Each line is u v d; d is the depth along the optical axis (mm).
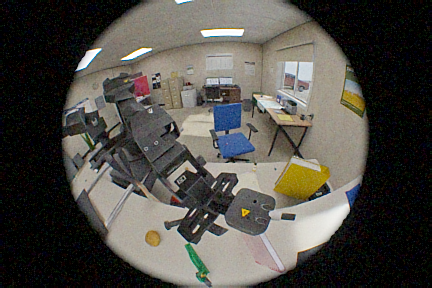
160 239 194
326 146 997
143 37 1448
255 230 69
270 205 87
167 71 3923
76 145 1425
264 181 672
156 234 188
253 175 714
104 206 225
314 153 1271
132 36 1151
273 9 655
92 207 175
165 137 132
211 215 133
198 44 3203
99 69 1824
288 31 1232
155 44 2250
